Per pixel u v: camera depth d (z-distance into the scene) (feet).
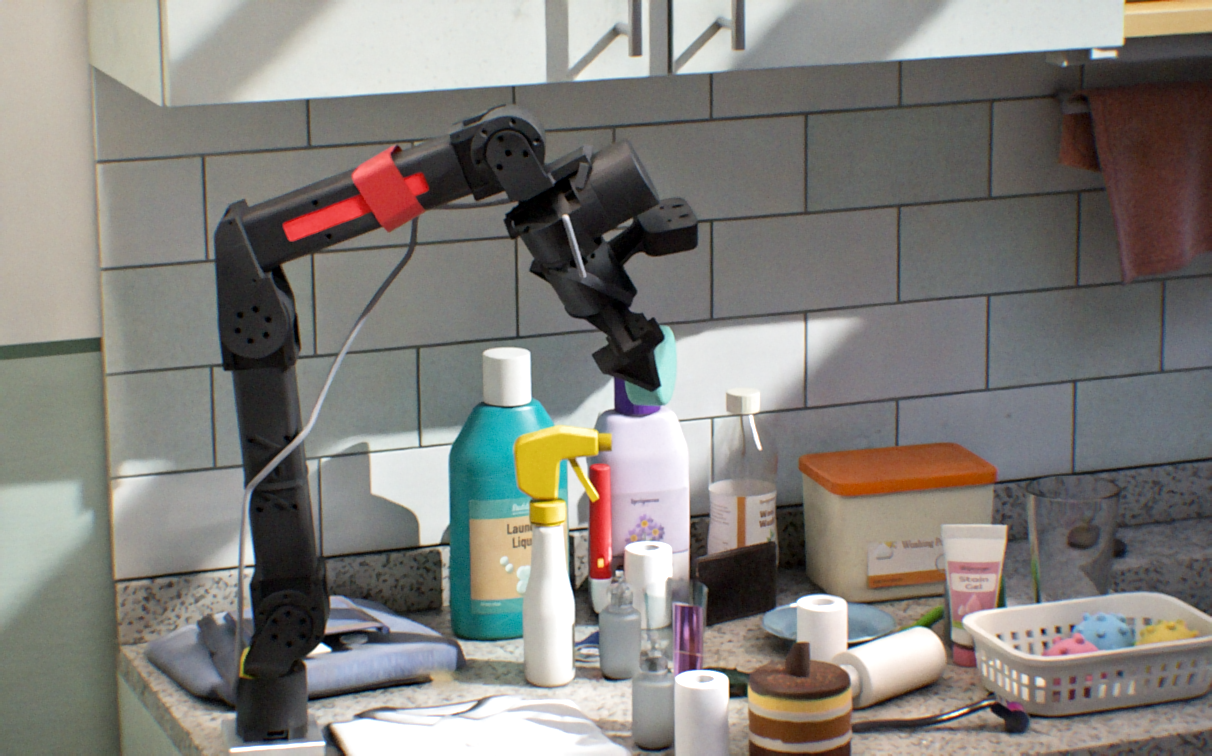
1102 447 11.508
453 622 10.451
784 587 10.922
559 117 10.565
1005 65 11.067
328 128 10.313
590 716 9.712
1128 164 11.011
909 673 9.790
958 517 10.745
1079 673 9.613
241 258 9.042
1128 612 10.142
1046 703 9.628
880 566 10.706
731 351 10.946
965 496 10.733
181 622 10.449
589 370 10.786
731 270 10.883
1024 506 11.406
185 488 10.402
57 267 10.154
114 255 10.165
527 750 9.323
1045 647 10.288
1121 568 11.090
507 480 10.288
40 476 10.274
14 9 9.942
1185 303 11.499
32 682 10.406
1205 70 11.331
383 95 10.351
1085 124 11.023
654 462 10.537
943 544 10.083
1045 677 9.593
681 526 10.619
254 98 9.219
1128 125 10.959
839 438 11.150
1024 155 11.163
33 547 10.315
